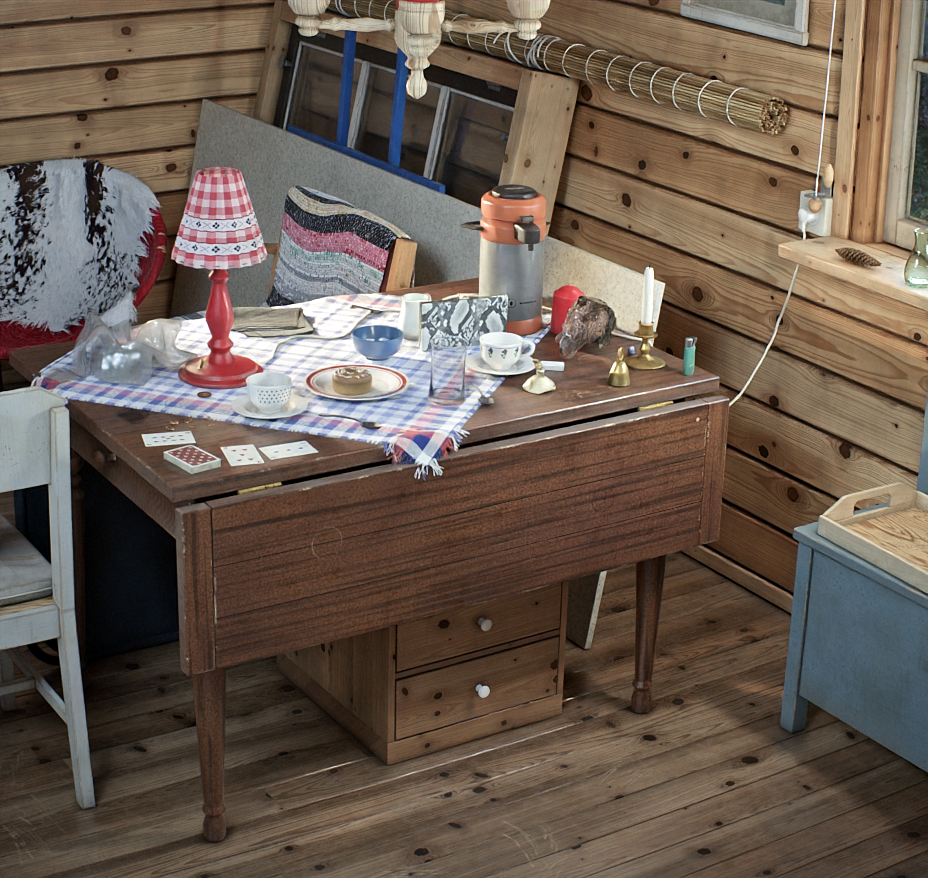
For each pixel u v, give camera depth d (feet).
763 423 14.495
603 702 13.101
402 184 16.041
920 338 12.945
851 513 12.331
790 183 13.856
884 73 12.987
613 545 11.980
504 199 12.686
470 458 11.174
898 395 13.206
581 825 11.581
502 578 11.554
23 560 11.601
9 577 11.368
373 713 12.268
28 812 11.470
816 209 13.359
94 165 17.430
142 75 18.856
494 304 12.661
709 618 14.386
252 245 11.608
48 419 10.889
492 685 12.511
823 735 12.686
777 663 13.695
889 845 11.366
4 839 11.162
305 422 11.258
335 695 12.703
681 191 14.968
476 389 11.890
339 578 10.890
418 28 11.467
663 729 12.751
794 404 14.161
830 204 13.436
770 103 13.645
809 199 13.551
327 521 10.739
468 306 12.581
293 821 11.533
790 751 12.479
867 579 11.902
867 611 11.939
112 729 12.516
